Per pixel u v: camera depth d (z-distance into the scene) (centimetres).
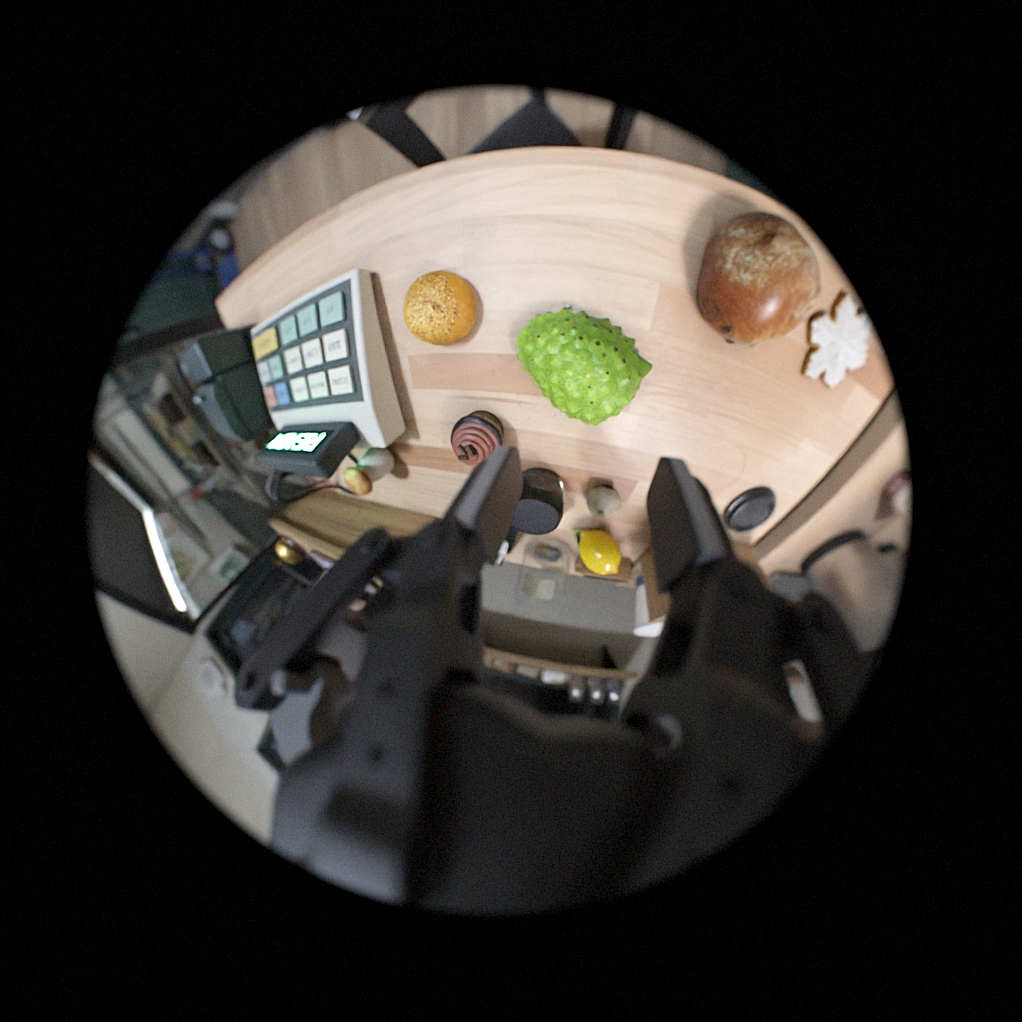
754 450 17.1
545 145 19.9
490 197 9.4
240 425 22.2
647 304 12.8
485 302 16.3
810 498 18.8
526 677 111.5
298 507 43.7
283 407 24.3
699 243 7.8
